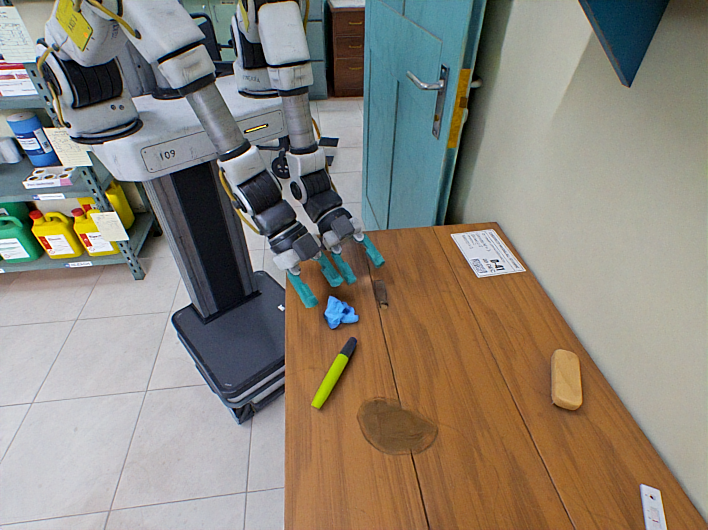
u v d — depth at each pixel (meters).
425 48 1.007
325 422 0.551
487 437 0.534
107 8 0.466
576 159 0.646
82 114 0.695
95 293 1.837
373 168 1.841
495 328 0.678
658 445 0.532
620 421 0.551
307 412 0.562
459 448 0.523
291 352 0.640
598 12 0.460
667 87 0.475
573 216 0.666
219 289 1.348
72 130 0.693
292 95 0.635
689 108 0.450
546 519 0.461
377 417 0.556
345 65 3.671
